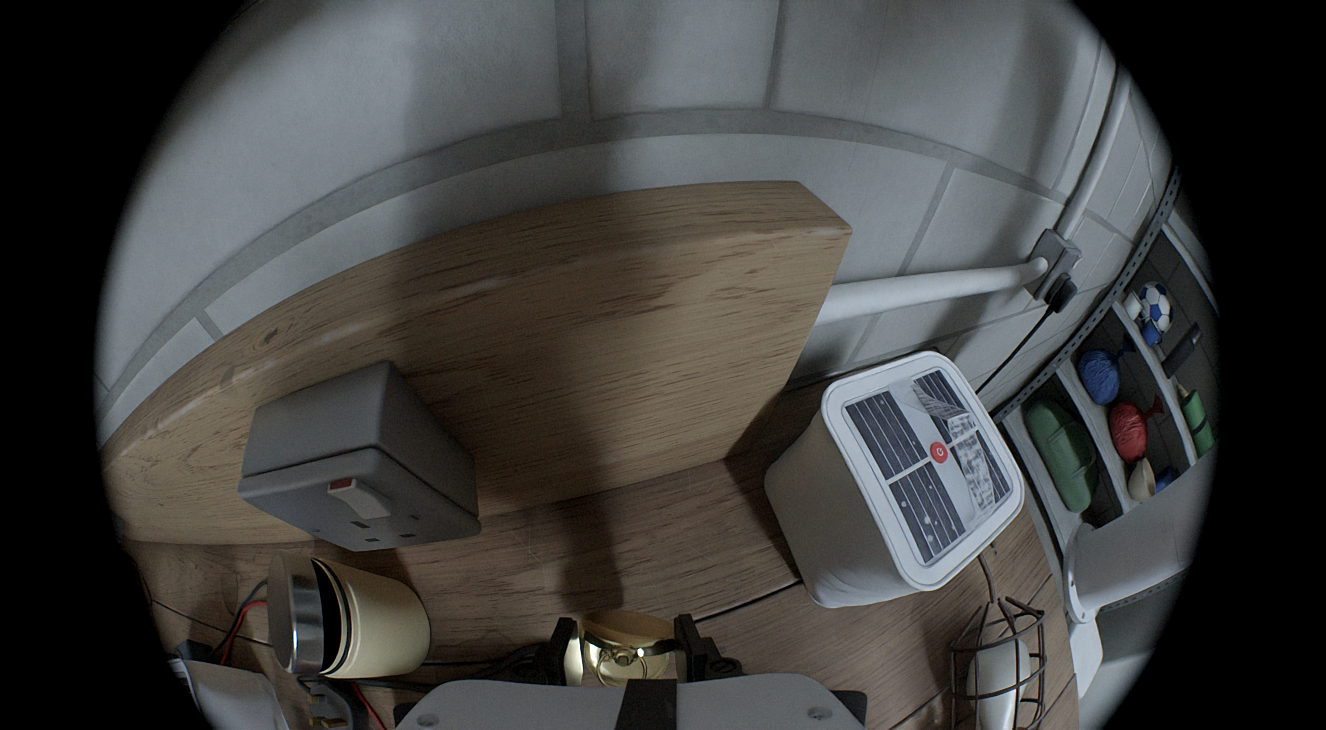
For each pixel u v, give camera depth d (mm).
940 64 98
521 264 104
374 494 92
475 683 62
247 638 144
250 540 188
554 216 121
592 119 110
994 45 79
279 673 128
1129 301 499
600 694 65
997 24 65
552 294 112
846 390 186
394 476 94
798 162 144
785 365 191
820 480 181
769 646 200
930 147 145
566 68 92
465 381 130
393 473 93
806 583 220
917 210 184
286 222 87
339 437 89
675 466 264
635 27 83
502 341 121
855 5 78
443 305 100
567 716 55
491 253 109
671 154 130
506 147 109
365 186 97
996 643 124
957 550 131
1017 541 219
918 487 153
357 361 103
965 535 136
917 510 146
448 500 129
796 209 127
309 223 94
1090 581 143
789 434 295
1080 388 812
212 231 63
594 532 249
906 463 161
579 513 257
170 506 100
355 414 94
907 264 231
